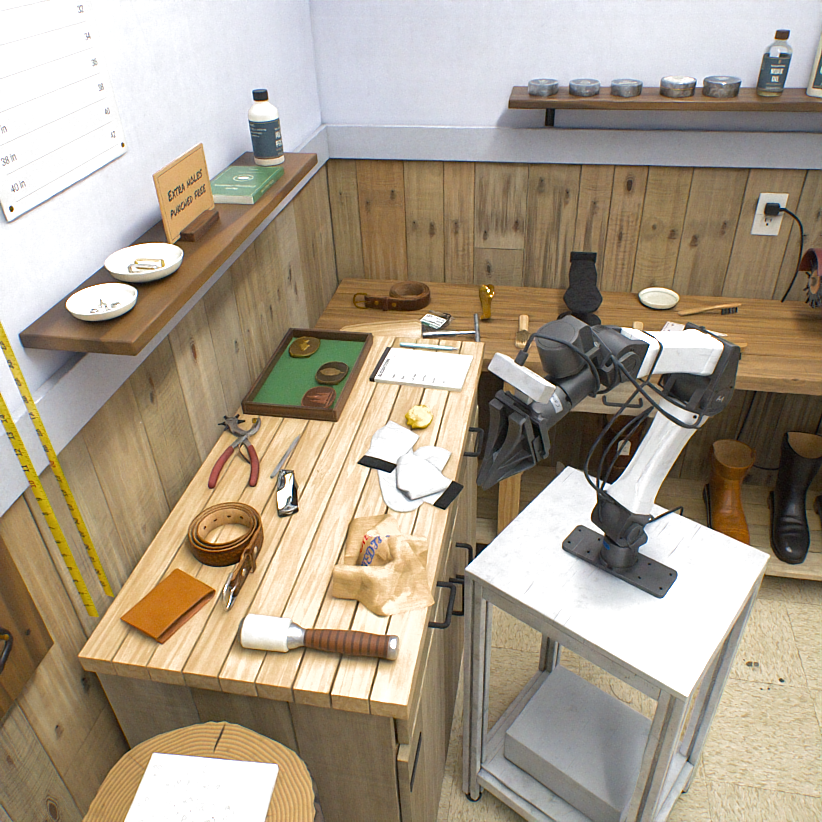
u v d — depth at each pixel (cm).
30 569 101.1
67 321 96.9
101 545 117.2
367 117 204.1
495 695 201.9
